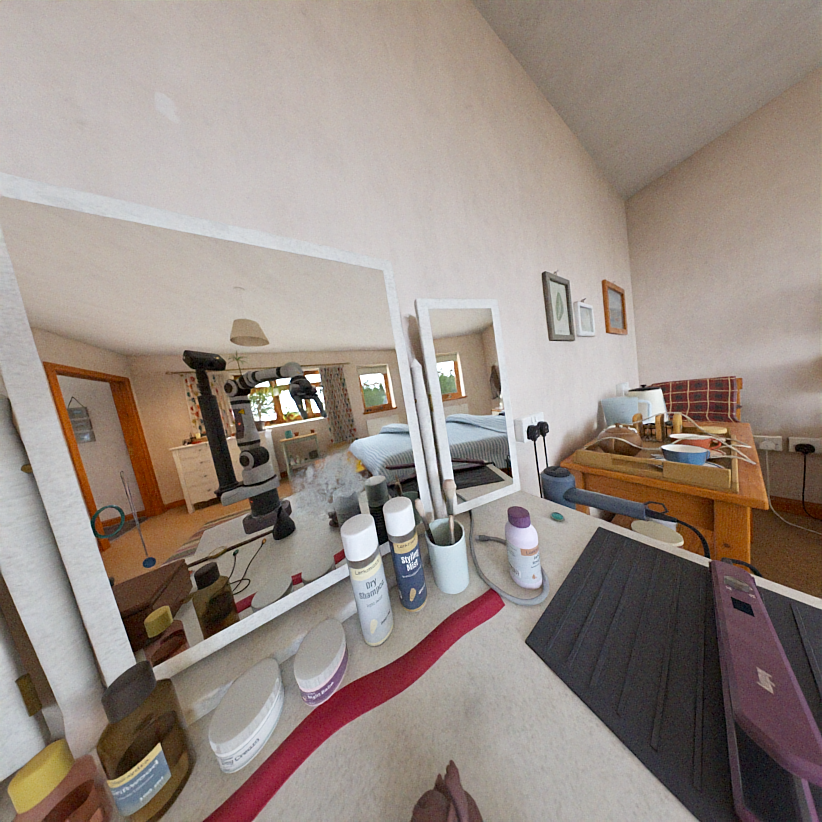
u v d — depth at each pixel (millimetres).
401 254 446
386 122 431
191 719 200
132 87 244
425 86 488
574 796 136
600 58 733
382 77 427
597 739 157
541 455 743
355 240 392
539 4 605
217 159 286
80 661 182
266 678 203
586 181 1036
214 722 177
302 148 345
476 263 574
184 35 269
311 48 353
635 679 183
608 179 1228
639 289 1430
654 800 130
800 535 943
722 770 135
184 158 268
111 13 236
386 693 202
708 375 1239
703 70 804
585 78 779
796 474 1047
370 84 412
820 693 157
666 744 148
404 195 452
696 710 160
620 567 290
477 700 189
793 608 210
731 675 135
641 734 154
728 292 1130
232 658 239
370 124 411
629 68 769
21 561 164
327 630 242
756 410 1118
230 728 172
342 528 251
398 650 239
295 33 340
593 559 310
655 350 1416
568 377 872
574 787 140
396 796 147
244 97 303
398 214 443
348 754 169
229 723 175
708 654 190
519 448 669
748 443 657
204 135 279
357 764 164
